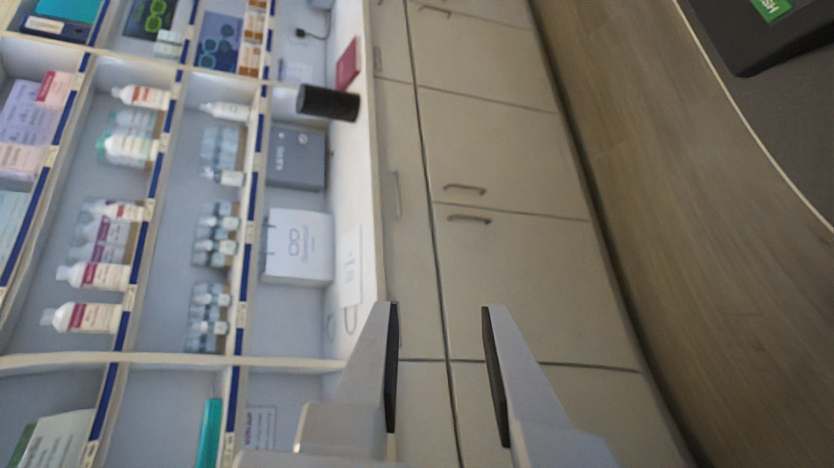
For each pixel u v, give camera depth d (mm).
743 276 1278
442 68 1782
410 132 1564
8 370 1095
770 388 1239
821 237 1181
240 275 1296
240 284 1286
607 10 1859
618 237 1608
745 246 1280
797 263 1205
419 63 1756
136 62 1561
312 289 1574
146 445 1229
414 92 1694
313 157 1768
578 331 1365
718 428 1315
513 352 120
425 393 1139
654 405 1328
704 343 1335
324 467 85
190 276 1474
